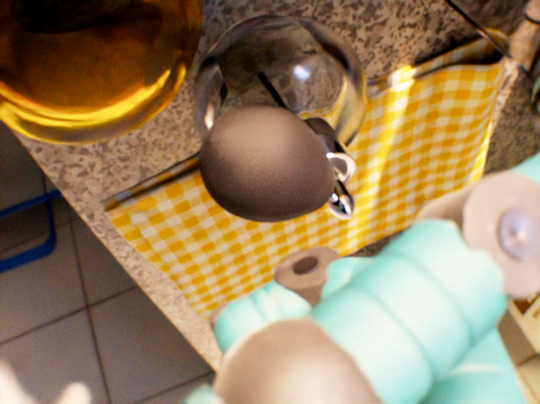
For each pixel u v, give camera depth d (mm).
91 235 963
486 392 63
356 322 58
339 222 411
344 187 196
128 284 890
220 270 393
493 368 67
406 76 307
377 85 303
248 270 412
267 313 98
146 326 840
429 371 58
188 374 784
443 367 58
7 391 804
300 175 154
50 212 930
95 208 295
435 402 65
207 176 157
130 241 327
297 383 52
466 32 302
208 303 426
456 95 331
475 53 314
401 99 319
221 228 352
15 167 982
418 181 410
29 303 897
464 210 62
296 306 99
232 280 413
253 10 235
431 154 384
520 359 715
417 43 294
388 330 57
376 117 323
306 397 52
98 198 290
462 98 332
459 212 64
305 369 53
